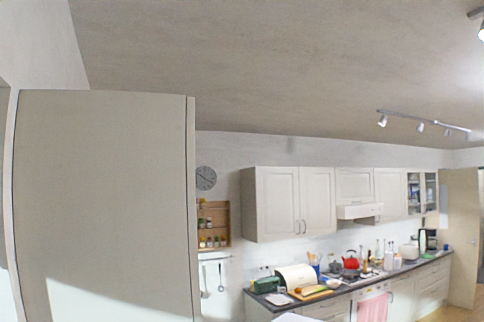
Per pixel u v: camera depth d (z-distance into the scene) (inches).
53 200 17.42
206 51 43.14
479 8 25.87
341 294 96.74
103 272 18.43
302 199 104.77
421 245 136.68
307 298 91.07
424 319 122.61
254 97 68.09
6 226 14.93
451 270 135.56
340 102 72.49
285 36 38.95
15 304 14.38
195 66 48.72
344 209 106.67
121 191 19.49
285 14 33.16
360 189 117.54
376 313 101.27
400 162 151.09
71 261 17.56
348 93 64.95
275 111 81.45
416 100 68.23
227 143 109.19
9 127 15.61
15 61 15.23
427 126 100.71
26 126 16.86
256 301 96.61
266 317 89.39
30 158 16.90
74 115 18.39
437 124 91.85
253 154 113.31
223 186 107.28
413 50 40.80
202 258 101.81
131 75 50.34
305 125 100.95
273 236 98.80
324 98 69.22
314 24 35.42
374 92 63.55
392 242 142.77
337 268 114.60
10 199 15.94
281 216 100.70
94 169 18.80
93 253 18.28
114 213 19.16
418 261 122.74
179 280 20.65
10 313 13.97
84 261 17.95
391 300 111.05
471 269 123.54
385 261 115.60
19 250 16.03
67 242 17.59
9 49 13.87
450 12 28.55
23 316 15.27
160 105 21.07
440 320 117.42
